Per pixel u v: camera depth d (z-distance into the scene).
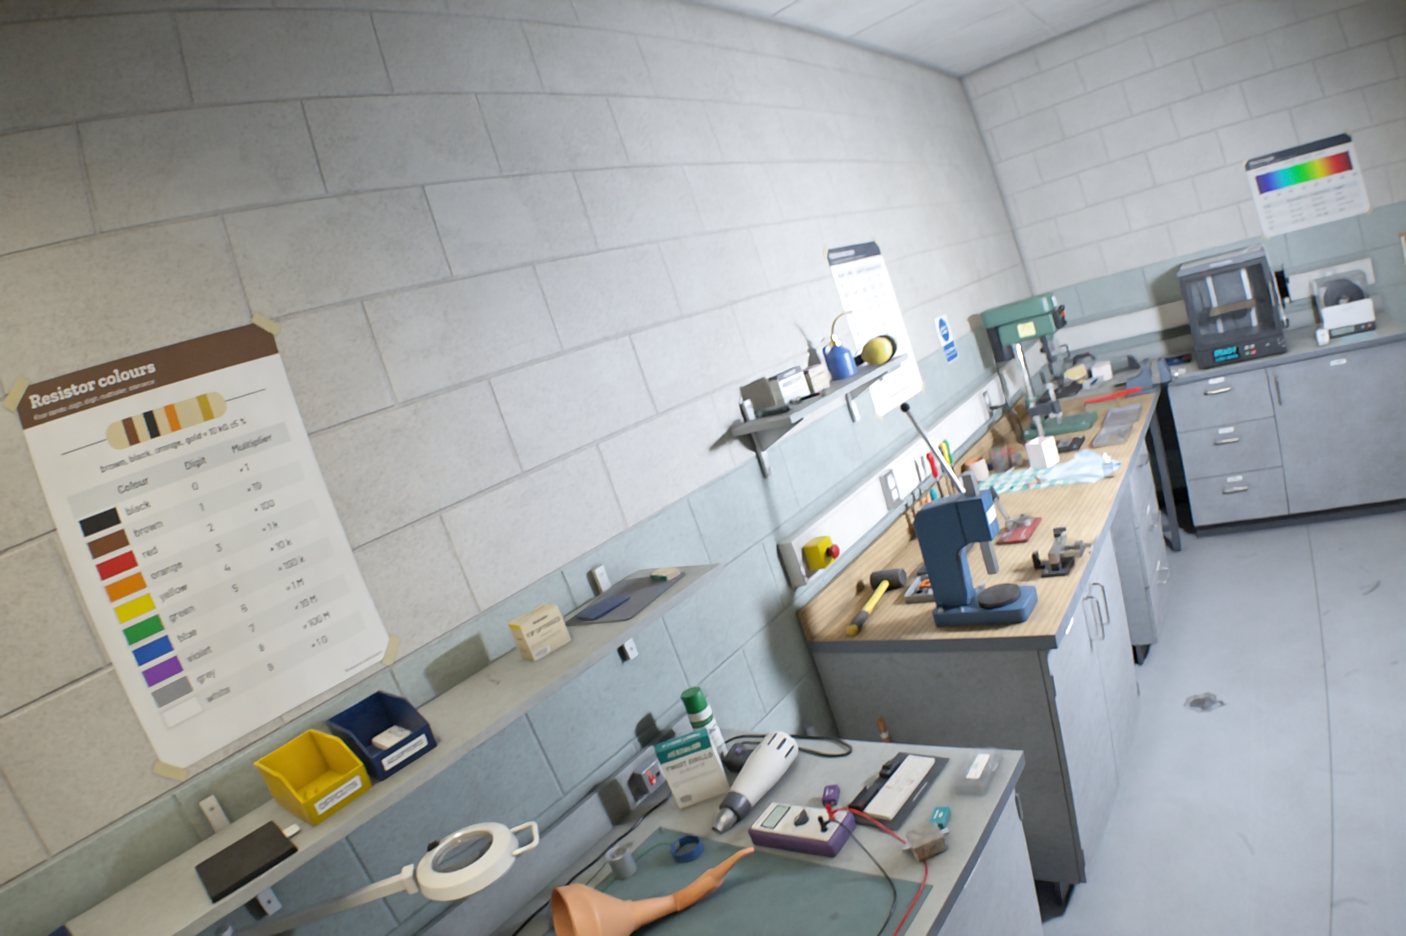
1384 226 2.875
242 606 1.011
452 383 1.352
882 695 1.927
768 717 1.871
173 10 0.990
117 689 0.852
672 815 1.412
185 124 1.009
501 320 1.454
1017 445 3.172
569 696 1.439
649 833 1.373
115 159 0.921
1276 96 3.000
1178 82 3.280
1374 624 2.236
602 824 1.412
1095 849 1.786
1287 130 3.028
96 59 0.893
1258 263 2.908
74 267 0.871
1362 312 2.766
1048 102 3.739
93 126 0.893
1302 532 3.099
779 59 2.439
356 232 1.237
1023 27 3.282
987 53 3.621
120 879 0.792
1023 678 1.651
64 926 0.647
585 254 1.645
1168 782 2.054
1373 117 2.731
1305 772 1.799
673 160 1.923
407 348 1.291
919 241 3.038
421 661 1.222
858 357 2.358
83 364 0.875
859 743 1.447
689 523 1.766
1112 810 2.053
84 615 0.835
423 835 1.159
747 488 1.943
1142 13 3.251
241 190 1.080
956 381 3.080
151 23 0.961
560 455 1.517
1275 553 3.043
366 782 0.916
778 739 1.430
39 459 0.814
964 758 1.271
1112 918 1.663
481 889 0.864
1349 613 2.373
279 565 1.065
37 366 0.823
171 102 0.991
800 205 2.364
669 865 1.252
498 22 1.535
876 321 2.615
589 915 1.002
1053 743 1.652
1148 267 3.728
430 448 1.300
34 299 0.824
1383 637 2.145
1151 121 3.443
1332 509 3.048
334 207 1.208
